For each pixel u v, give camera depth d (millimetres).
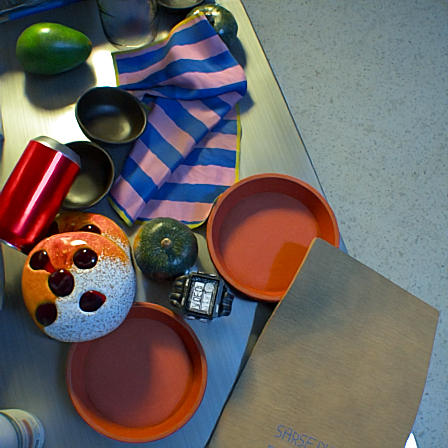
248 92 687
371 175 1649
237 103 680
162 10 722
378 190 1635
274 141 668
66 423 556
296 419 565
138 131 636
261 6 1828
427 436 1417
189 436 559
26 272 525
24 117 663
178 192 639
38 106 669
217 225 612
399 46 1808
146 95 671
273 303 607
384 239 1588
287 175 618
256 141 667
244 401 568
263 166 657
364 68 1769
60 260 519
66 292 512
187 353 578
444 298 1541
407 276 1557
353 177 1644
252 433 559
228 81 658
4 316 587
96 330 523
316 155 1660
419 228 1604
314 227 628
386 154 1674
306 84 1736
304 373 577
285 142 668
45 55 628
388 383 580
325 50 1783
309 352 580
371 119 1709
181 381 568
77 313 513
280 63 1756
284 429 561
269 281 606
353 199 1622
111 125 651
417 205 1627
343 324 590
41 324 521
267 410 567
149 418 555
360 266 600
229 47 708
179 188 641
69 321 514
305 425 564
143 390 563
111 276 524
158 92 654
